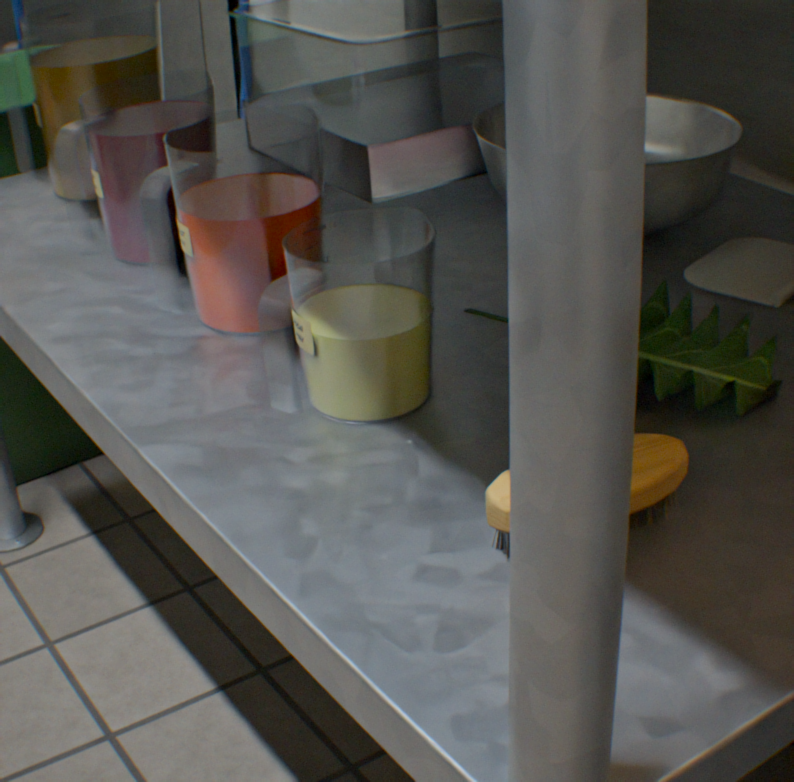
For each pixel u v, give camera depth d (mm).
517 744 436
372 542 617
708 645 531
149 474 702
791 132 1092
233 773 1011
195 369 799
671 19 1173
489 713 503
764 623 541
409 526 628
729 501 630
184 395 768
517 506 387
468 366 782
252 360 806
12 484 1314
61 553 1312
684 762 468
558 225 330
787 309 835
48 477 1455
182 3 1806
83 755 1034
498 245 963
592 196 325
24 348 883
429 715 504
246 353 816
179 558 1296
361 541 619
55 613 1218
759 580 569
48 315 892
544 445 366
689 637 537
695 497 636
